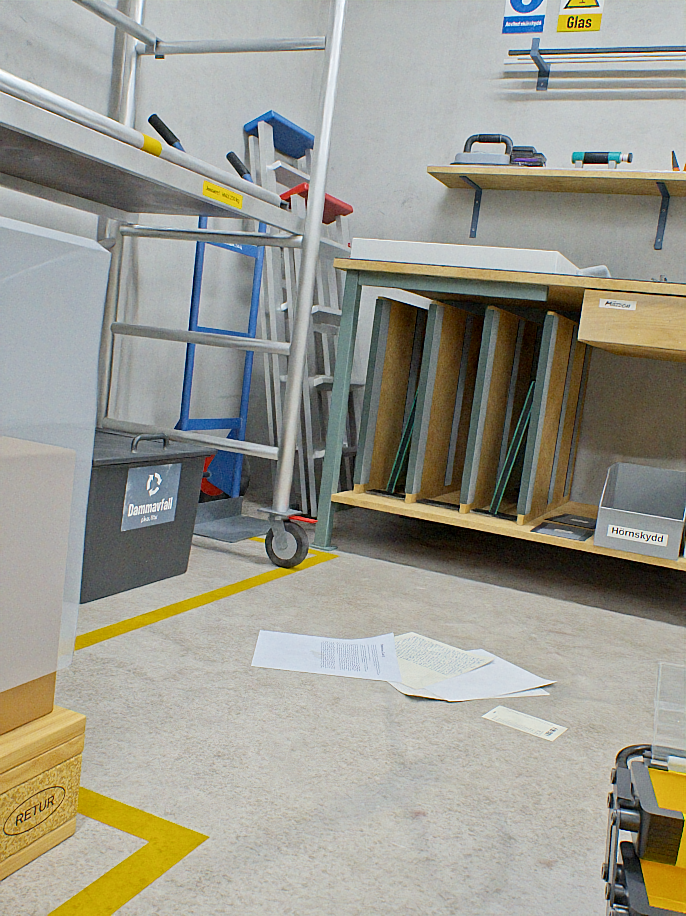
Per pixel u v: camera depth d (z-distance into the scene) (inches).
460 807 47.62
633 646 81.73
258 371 140.09
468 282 97.38
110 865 38.66
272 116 123.42
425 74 133.09
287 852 41.34
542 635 81.65
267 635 71.97
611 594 101.34
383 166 136.62
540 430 99.91
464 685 66.03
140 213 108.71
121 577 78.17
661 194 118.63
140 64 104.50
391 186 136.26
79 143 62.08
